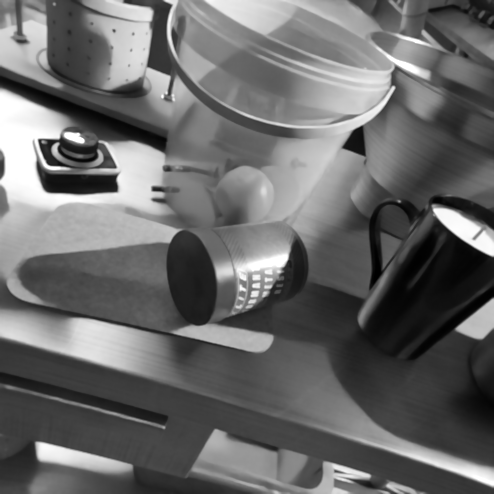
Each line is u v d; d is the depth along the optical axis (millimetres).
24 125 475
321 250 484
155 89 614
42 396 313
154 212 435
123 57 534
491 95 635
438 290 332
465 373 406
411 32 1500
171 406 310
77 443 420
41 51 576
